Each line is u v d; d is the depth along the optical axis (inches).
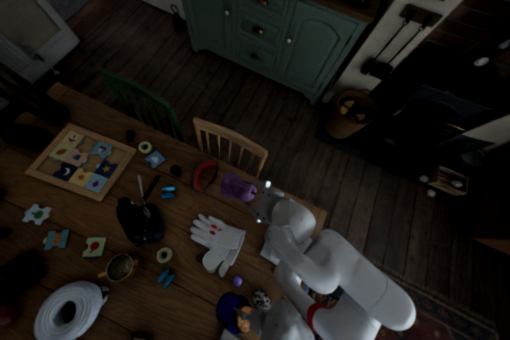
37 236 33.62
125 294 31.98
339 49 58.80
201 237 34.86
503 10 54.24
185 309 31.93
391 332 59.05
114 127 40.54
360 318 17.74
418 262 65.89
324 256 16.49
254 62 76.36
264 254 34.71
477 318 62.35
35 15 68.70
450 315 61.84
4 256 32.53
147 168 38.42
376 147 77.90
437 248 67.84
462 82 59.23
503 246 60.90
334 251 16.56
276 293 33.61
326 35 57.22
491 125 65.13
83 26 84.44
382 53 59.42
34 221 34.26
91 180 36.50
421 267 65.49
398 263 65.25
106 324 30.75
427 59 61.52
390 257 65.59
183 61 83.64
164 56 83.53
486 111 66.74
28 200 35.19
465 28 59.33
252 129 76.25
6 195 35.21
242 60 78.03
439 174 73.67
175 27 88.08
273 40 65.42
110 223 34.93
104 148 38.54
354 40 55.25
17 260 31.18
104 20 86.41
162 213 36.05
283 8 56.40
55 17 72.65
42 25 71.07
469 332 60.97
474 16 56.81
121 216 27.72
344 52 58.93
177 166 36.50
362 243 66.16
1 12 62.46
